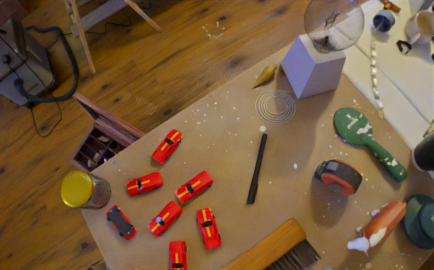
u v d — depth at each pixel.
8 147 1.394
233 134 0.511
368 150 0.475
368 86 0.523
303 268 0.396
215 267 0.426
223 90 0.548
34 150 1.366
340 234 0.426
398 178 0.431
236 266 0.403
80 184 0.413
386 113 0.497
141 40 1.571
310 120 0.508
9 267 1.121
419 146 0.423
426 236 0.370
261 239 0.437
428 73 0.522
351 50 0.559
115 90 1.453
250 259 0.405
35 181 1.295
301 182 0.467
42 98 1.291
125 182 0.495
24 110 1.480
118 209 0.458
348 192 0.410
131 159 0.511
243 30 1.525
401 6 0.603
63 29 1.709
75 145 1.351
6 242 1.175
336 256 0.413
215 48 1.492
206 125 0.523
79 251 1.142
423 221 0.362
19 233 1.191
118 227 0.449
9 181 1.309
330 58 0.434
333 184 0.412
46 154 1.349
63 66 1.571
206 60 1.467
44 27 1.754
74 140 1.363
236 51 1.472
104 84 1.477
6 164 1.352
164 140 0.501
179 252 0.427
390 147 0.472
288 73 0.530
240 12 1.582
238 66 1.434
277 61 0.563
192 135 0.518
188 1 1.662
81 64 1.556
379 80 0.526
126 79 1.473
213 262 0.430
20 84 1.216
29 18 1.835
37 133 1.406
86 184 0.412
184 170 0.494
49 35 1.708
